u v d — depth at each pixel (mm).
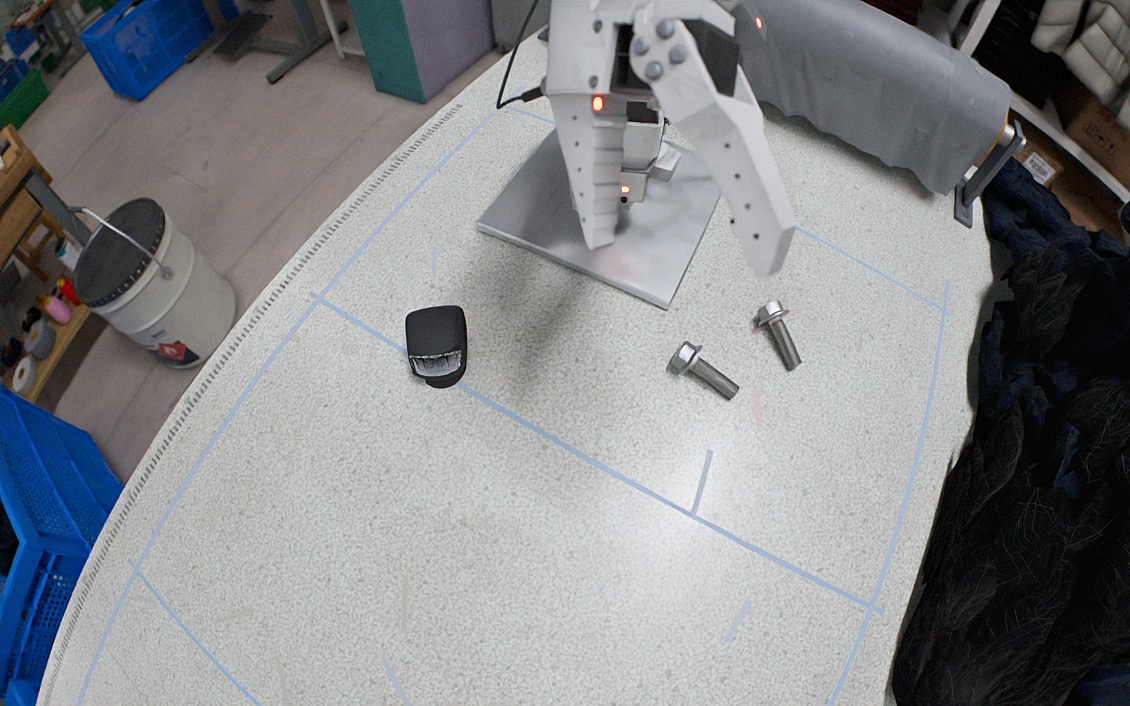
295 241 1404
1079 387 273
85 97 2001
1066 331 305
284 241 1405
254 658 270
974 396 360
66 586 586
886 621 288
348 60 1832
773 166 155
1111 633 169
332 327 377
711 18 137
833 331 383
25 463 661
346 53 1859
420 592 298
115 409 1156
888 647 280
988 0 752
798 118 498
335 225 420
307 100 1716
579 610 296
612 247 398
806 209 438
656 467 336
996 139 362
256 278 1347
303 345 370
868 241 425
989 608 256
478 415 349
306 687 266
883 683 269
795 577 304
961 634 259
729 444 343
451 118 481
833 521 319
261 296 389
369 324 378
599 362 368
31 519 536
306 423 343
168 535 301
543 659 283
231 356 365
